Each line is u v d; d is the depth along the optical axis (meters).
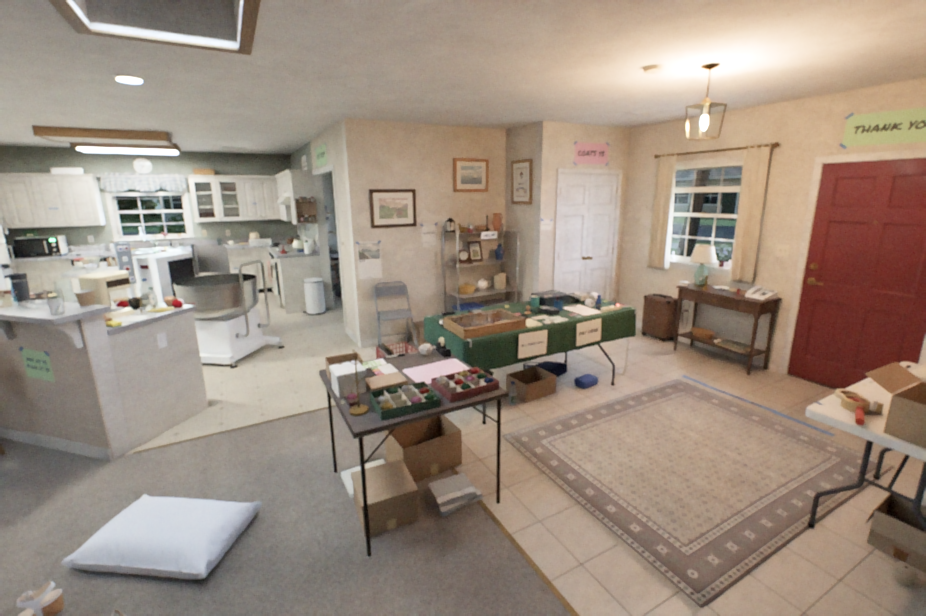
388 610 1.895
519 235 5.580
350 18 2.031
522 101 3.885
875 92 3.472
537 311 3.875
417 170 5.097
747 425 3.350
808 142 3.906
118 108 3.982
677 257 5.250
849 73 3.085
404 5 1.899
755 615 1.853
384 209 4.981
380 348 4.341
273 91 3.411
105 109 4.019
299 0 1.839
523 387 3.763
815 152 3.869
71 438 3.083
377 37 2.278
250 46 2.350
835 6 1.961
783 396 3.830
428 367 2.720
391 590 1.991
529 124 5.133
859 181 3.630
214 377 4.379
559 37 2.309
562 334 3.580
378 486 2.395
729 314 4.726
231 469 2.892
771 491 2.609
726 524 2.354
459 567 2.110
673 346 5.109
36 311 2.777
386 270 5.156
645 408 3.633
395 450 2.764
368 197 4.883
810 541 2.241
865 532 2.296
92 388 2.891
